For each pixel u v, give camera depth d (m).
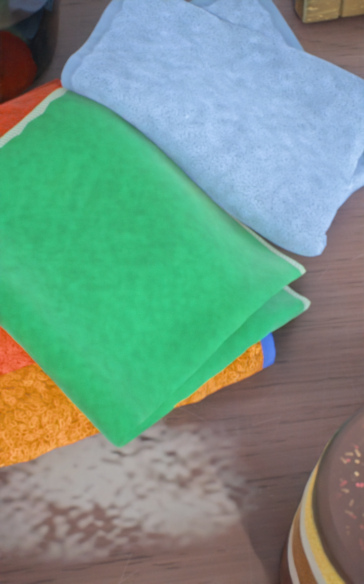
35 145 0.638
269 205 0.641
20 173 0.630
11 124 0.653
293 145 0.662
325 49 0.717
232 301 0.616
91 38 0.675
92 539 0.586
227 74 0.684
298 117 0.678
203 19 0.703
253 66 0.693
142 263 0.615
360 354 0.638
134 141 0.645
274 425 0.618
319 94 0.688
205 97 0.659
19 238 0.615
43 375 0.599
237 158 0.645
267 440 0.614
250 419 0.618
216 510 0.597
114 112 0.657
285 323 0.642
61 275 0.608
